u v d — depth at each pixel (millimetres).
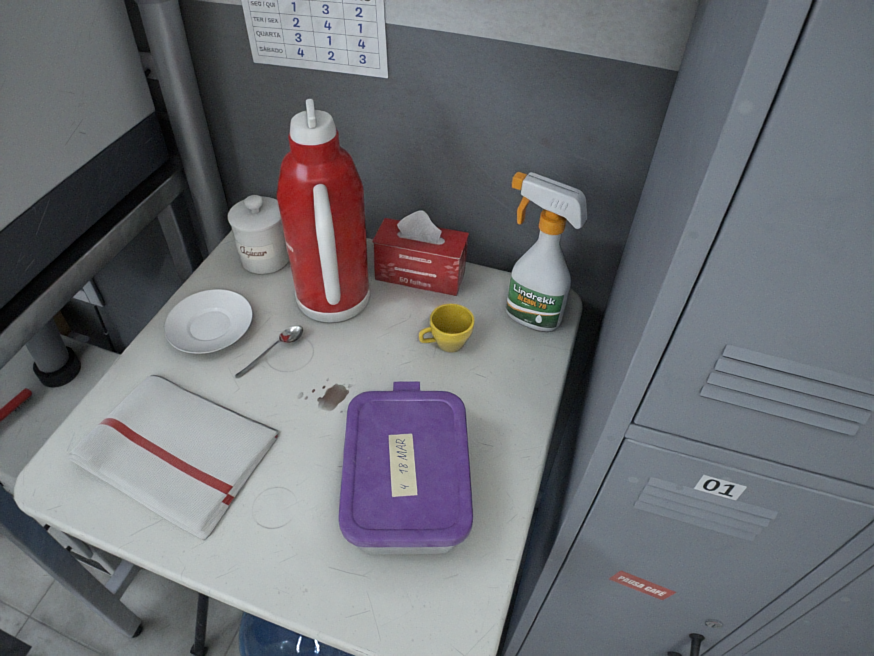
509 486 697
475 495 688
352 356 826
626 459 559
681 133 510
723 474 528
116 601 1120
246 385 789
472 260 990
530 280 808
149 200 922
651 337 446
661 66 683
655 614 772
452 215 939
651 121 733
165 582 1313
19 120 682
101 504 667
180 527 652
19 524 840
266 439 726
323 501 679
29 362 1136
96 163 818
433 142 859
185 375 798
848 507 503
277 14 792
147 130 897
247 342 840
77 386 1100
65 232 797
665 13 642
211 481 684
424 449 659
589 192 832
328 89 853
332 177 710
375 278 928
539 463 718
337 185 717
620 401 506
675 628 784
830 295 370
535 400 781
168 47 804
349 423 677
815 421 445
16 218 719
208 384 788
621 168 791
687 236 378
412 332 859
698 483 548
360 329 861
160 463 698
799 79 292
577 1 664
